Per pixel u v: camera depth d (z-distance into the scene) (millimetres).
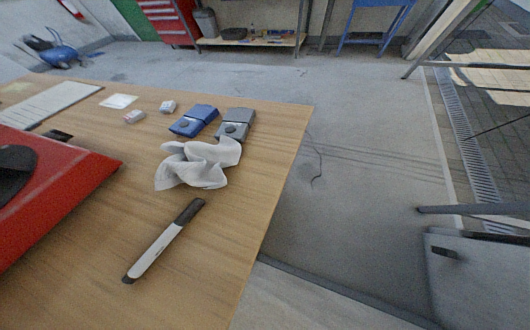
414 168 1054
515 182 941
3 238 182
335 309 500
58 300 180
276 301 443
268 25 2335
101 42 3310
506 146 1086
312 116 1451
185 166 214
